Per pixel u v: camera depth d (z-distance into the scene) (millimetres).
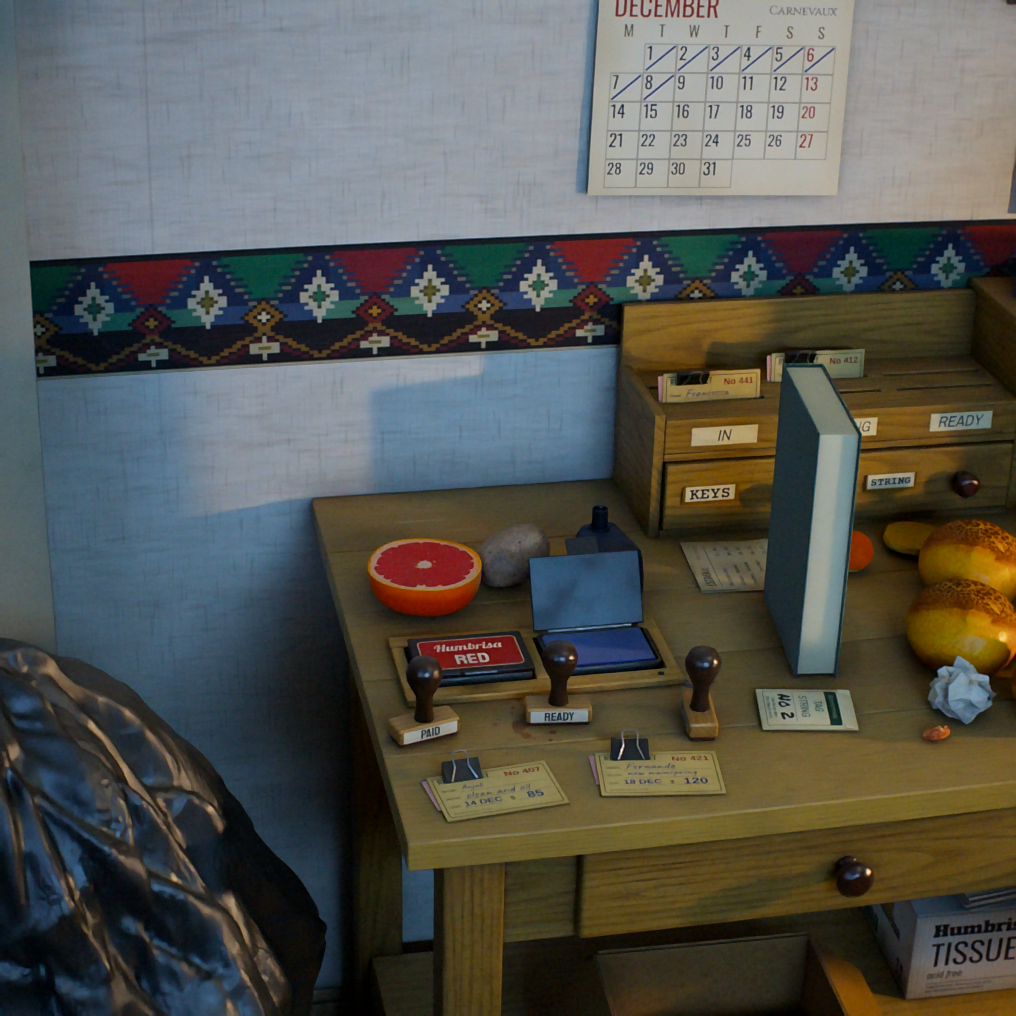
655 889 1764
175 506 2229
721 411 2145
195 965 1605
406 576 1996
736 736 1828
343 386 2207
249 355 2172
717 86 2134
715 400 2177
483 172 2135
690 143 2154
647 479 2158
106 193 2069
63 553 2228
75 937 1527
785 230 2226
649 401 2147
